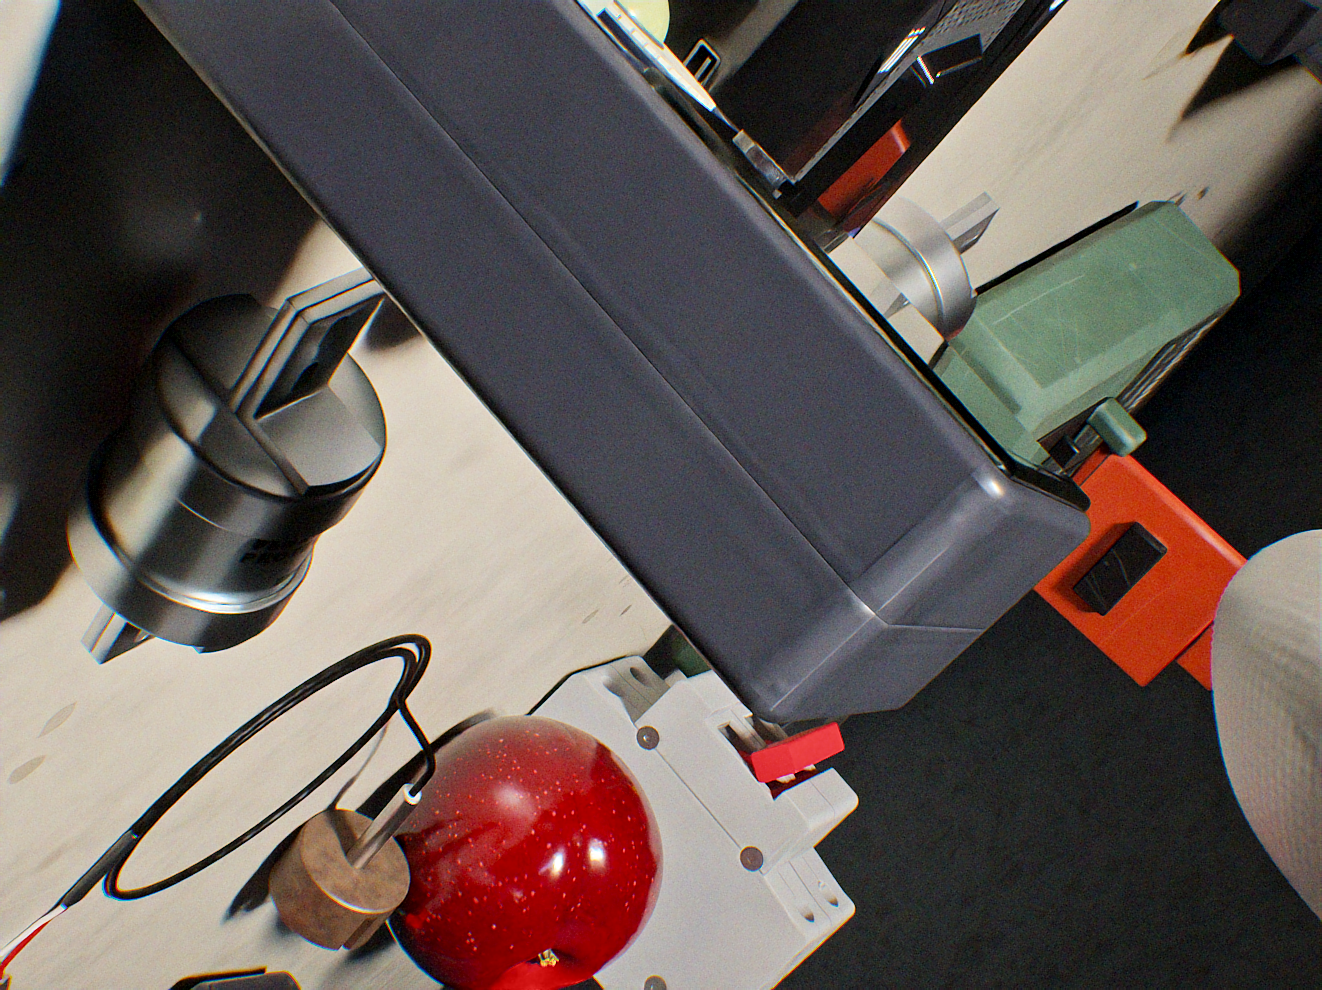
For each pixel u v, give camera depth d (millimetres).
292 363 326
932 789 1171
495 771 616
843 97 347
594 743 632
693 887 671
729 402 240
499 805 611
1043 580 708
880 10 333
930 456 236
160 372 331
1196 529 680
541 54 245
